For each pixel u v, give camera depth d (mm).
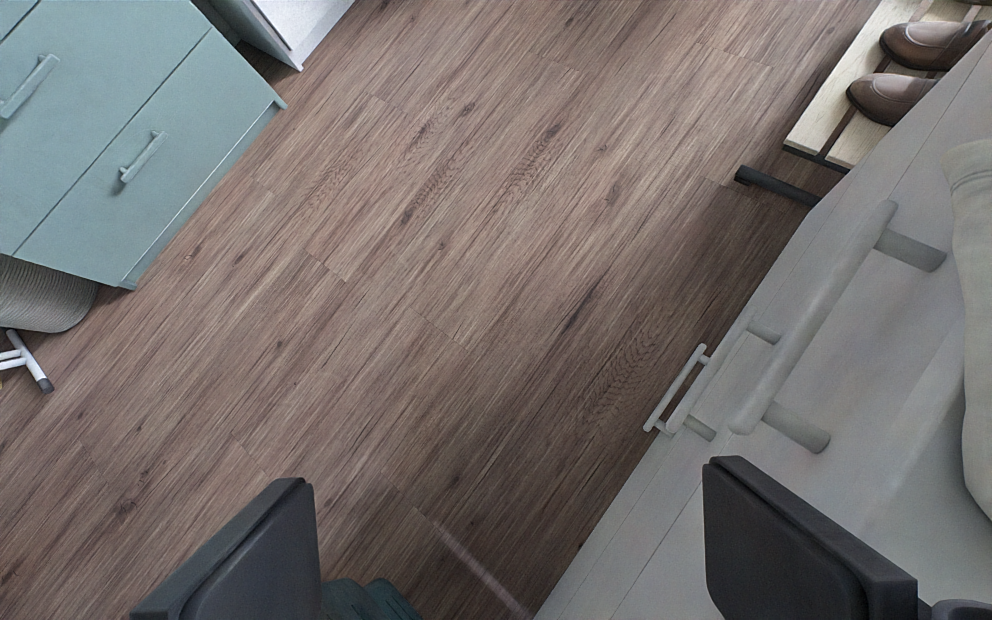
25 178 950
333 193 1206
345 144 1248
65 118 948
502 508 864
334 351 1061
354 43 1360
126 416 1163
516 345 952
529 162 1077
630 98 1058
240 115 1235
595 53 1122
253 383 1093
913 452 150
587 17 1162
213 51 1098
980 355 139
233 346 1141
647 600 307
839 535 60
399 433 961
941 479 145
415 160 1168
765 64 996
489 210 1067
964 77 418
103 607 1019
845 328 291
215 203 1310
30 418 1247
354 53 1347
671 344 873
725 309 867
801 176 904
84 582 1050
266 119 1341
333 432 1001
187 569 62
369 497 937
